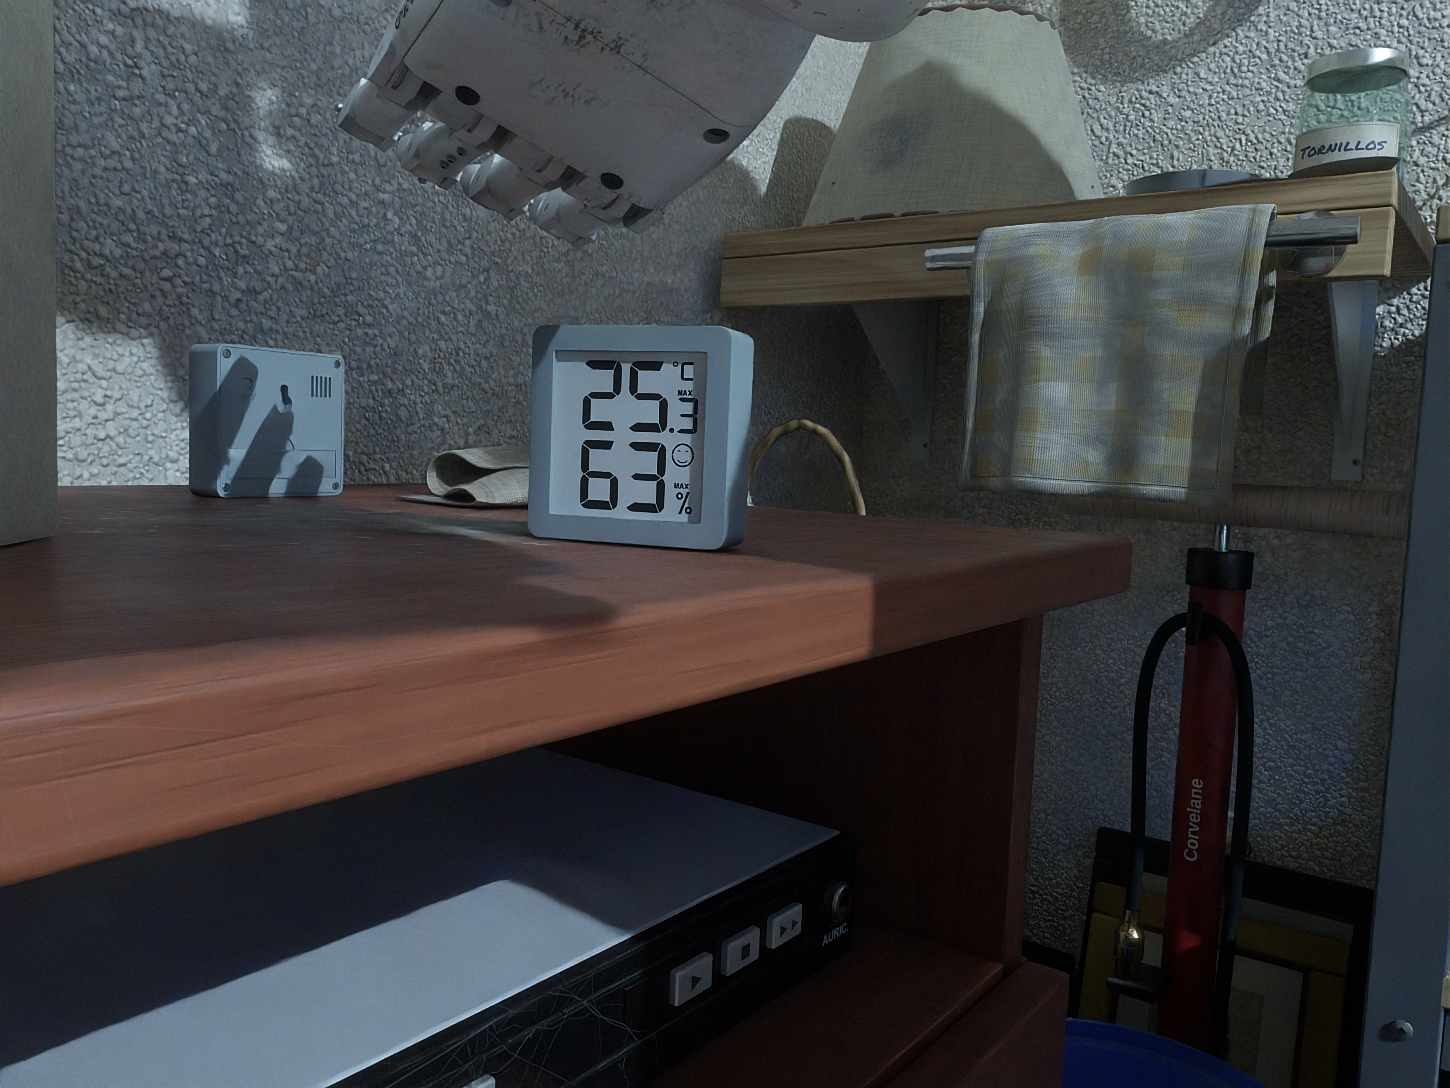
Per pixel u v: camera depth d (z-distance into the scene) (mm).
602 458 314
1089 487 693
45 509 267
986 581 323
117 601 184
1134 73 991
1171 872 835
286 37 626
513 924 340
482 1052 283
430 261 716
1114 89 1002
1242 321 633
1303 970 906
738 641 227
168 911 339
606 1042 321
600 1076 320
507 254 767
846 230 852
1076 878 1054
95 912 336
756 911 378
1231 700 809
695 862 396
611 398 312
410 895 358
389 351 697
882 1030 388
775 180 1010
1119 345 678
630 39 235
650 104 252
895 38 889
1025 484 700
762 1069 360
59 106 536
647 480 310
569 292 816
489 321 759
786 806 501
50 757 123
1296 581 931
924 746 459
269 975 302
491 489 439
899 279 827
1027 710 440
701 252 934
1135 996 812
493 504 436
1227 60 946
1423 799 563
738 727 515
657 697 207
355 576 227
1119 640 1021
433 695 165
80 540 272
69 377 550
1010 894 441
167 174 580
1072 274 689
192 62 585
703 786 529
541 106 260
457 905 352
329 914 342
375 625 172
